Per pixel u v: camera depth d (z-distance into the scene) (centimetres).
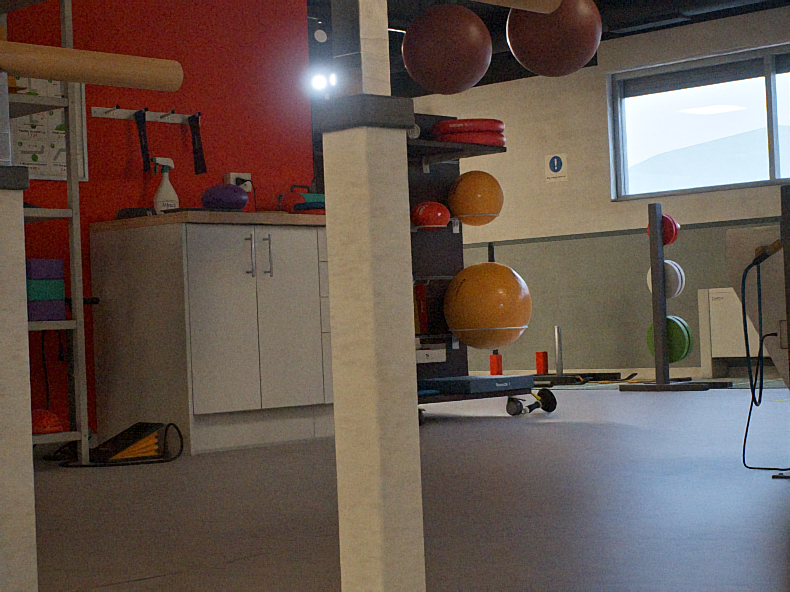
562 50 547.6
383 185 154.2
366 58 154.8
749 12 1106.6
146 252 617.1
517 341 1252.1
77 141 640.9
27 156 623.7
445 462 524.5
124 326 627.3
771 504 372.0
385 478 152.7
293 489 456.1
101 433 638.7
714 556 295.8
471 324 769.1
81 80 212.2
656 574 278.0
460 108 1288.7
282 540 345.0
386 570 152.2
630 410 774.7
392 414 153.8
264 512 400.5
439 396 732.2
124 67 215.7
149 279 616.1
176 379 605.8
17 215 201.7
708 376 1108.2
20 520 200.1
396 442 154.0
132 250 623.1
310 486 462.8
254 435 632.2
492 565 296.4
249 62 709.5
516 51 556.4
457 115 1291.0
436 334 792.0
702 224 1135.1
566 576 280.0
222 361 613.6
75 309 581.4
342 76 156.1
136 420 623.0
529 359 1244.2
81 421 580.3
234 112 701.9
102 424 638.2
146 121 667.0
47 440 569.8
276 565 308.2
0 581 197.6
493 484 445.9
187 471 532.5
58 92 635.4
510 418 751.5
